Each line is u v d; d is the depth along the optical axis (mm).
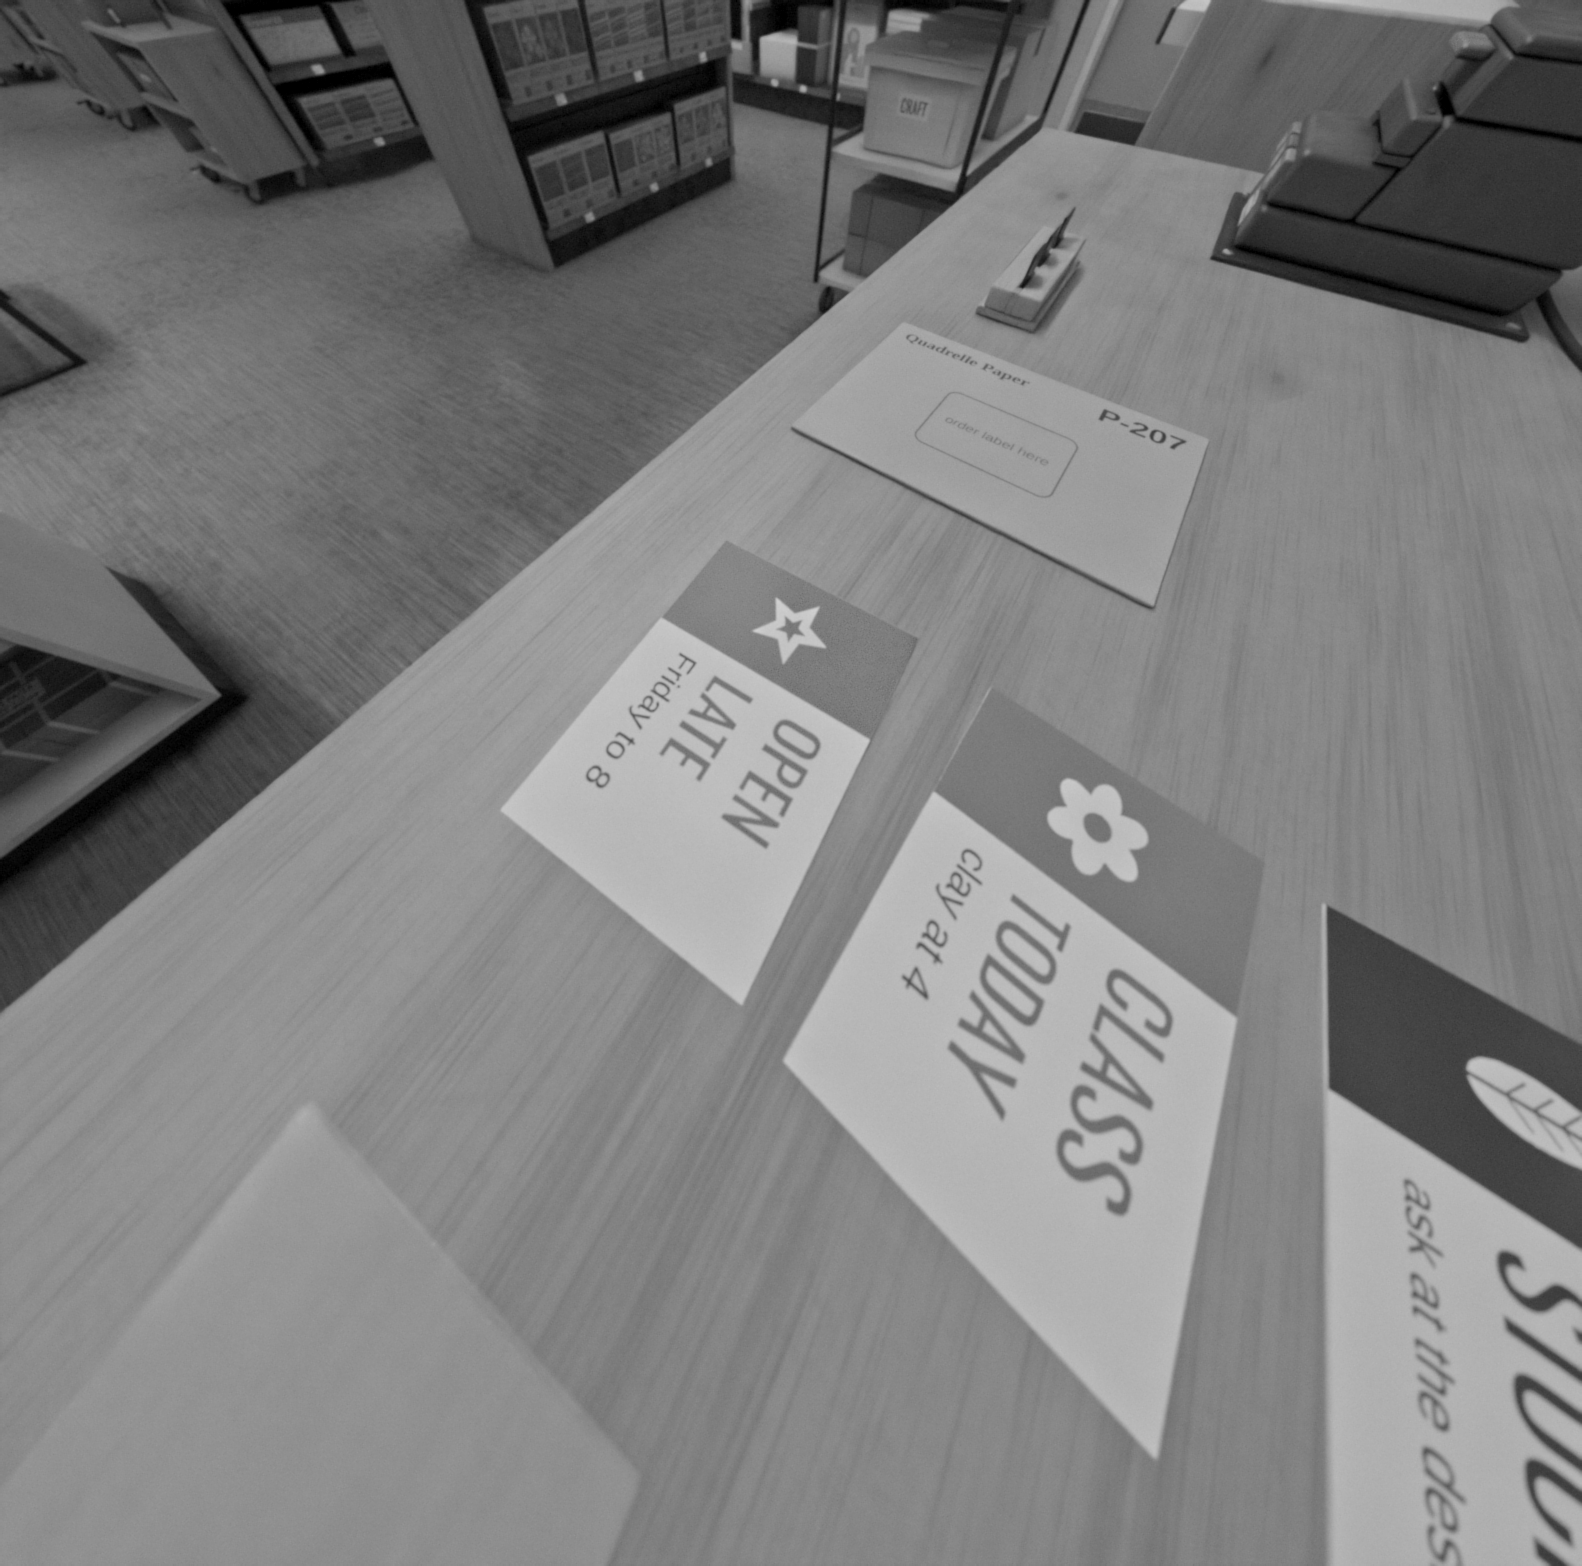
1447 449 263
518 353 1809
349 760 163
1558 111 272
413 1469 93
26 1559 87
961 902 144
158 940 136
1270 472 250
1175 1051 127
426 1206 111
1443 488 246
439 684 178
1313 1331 104
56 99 3251
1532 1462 96
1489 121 286
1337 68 469
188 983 131
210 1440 94
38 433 1518
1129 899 146
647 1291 105
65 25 2623
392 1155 115
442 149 1966
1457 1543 91
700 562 211
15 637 719
